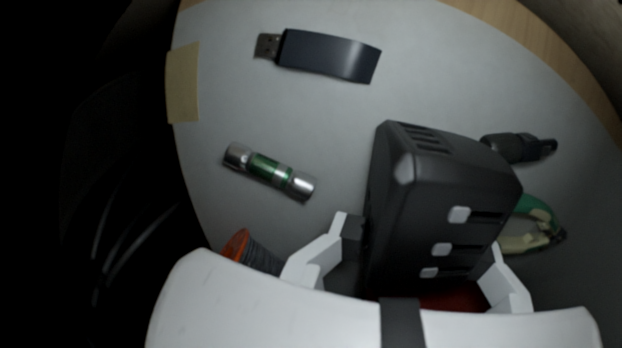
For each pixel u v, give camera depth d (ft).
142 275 4.988
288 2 0.175
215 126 0.278
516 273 0.698
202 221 0.406
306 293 0.191
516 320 0.180
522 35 0.209
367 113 0.305
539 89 0.271
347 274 0.564
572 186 0.432
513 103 0.295
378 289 0.287
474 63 0.254
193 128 0.269
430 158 0.187
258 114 0.283
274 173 0.312
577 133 0.324
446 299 0.473
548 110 0.296
